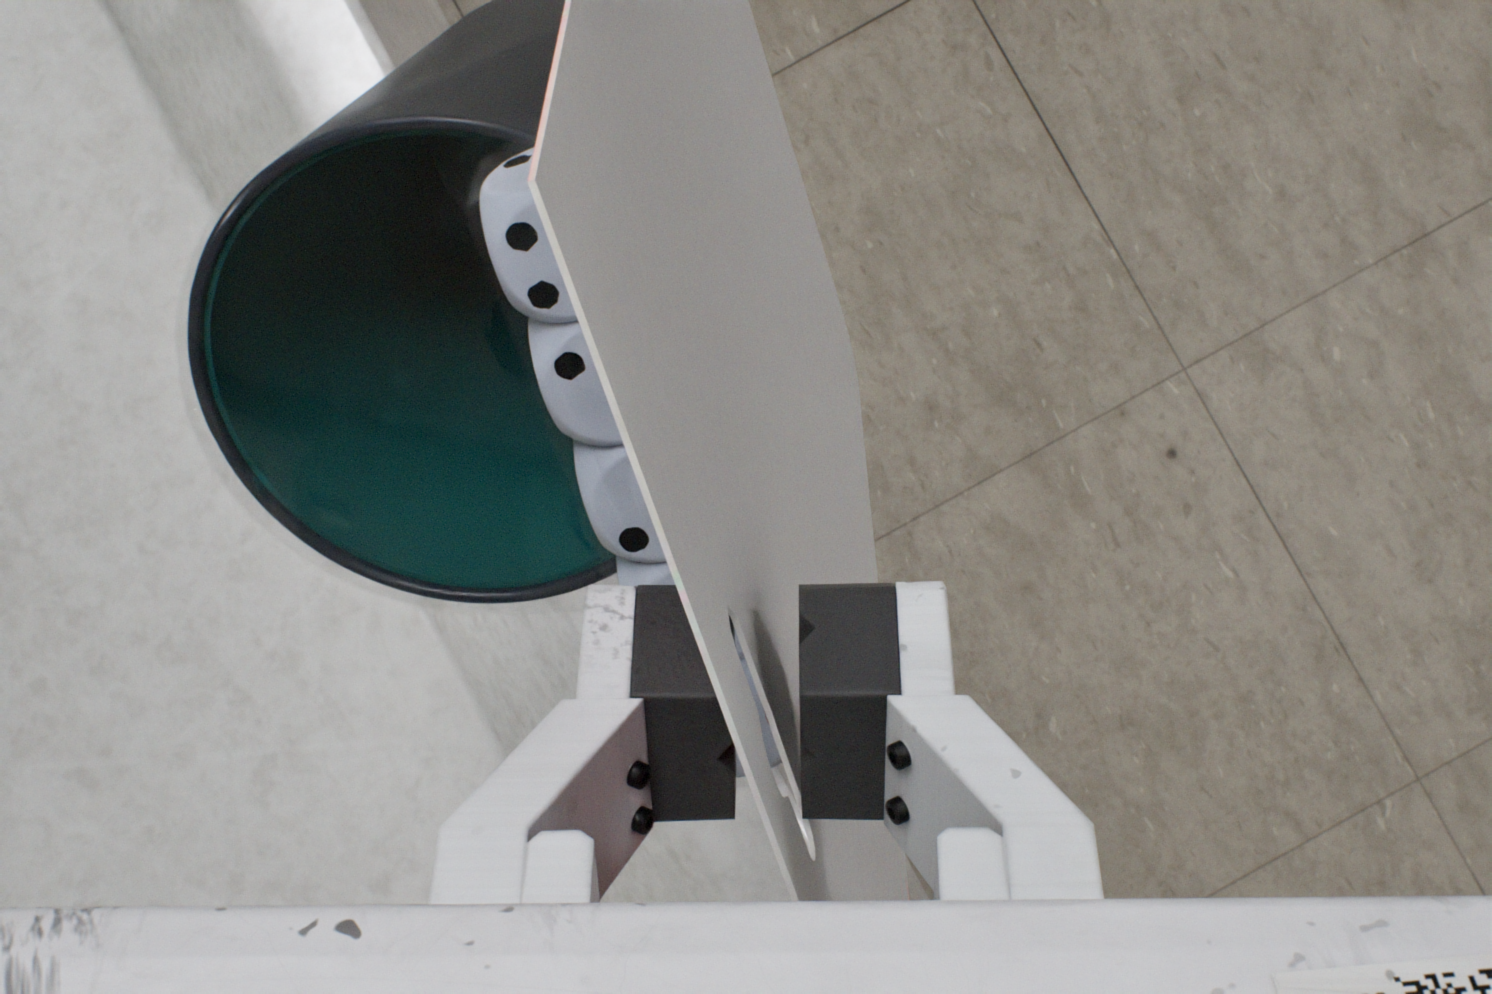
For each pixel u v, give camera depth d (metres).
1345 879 1.472
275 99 0.618
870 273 1.513
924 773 0.209
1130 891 1.476
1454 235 1.503
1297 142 1.511
